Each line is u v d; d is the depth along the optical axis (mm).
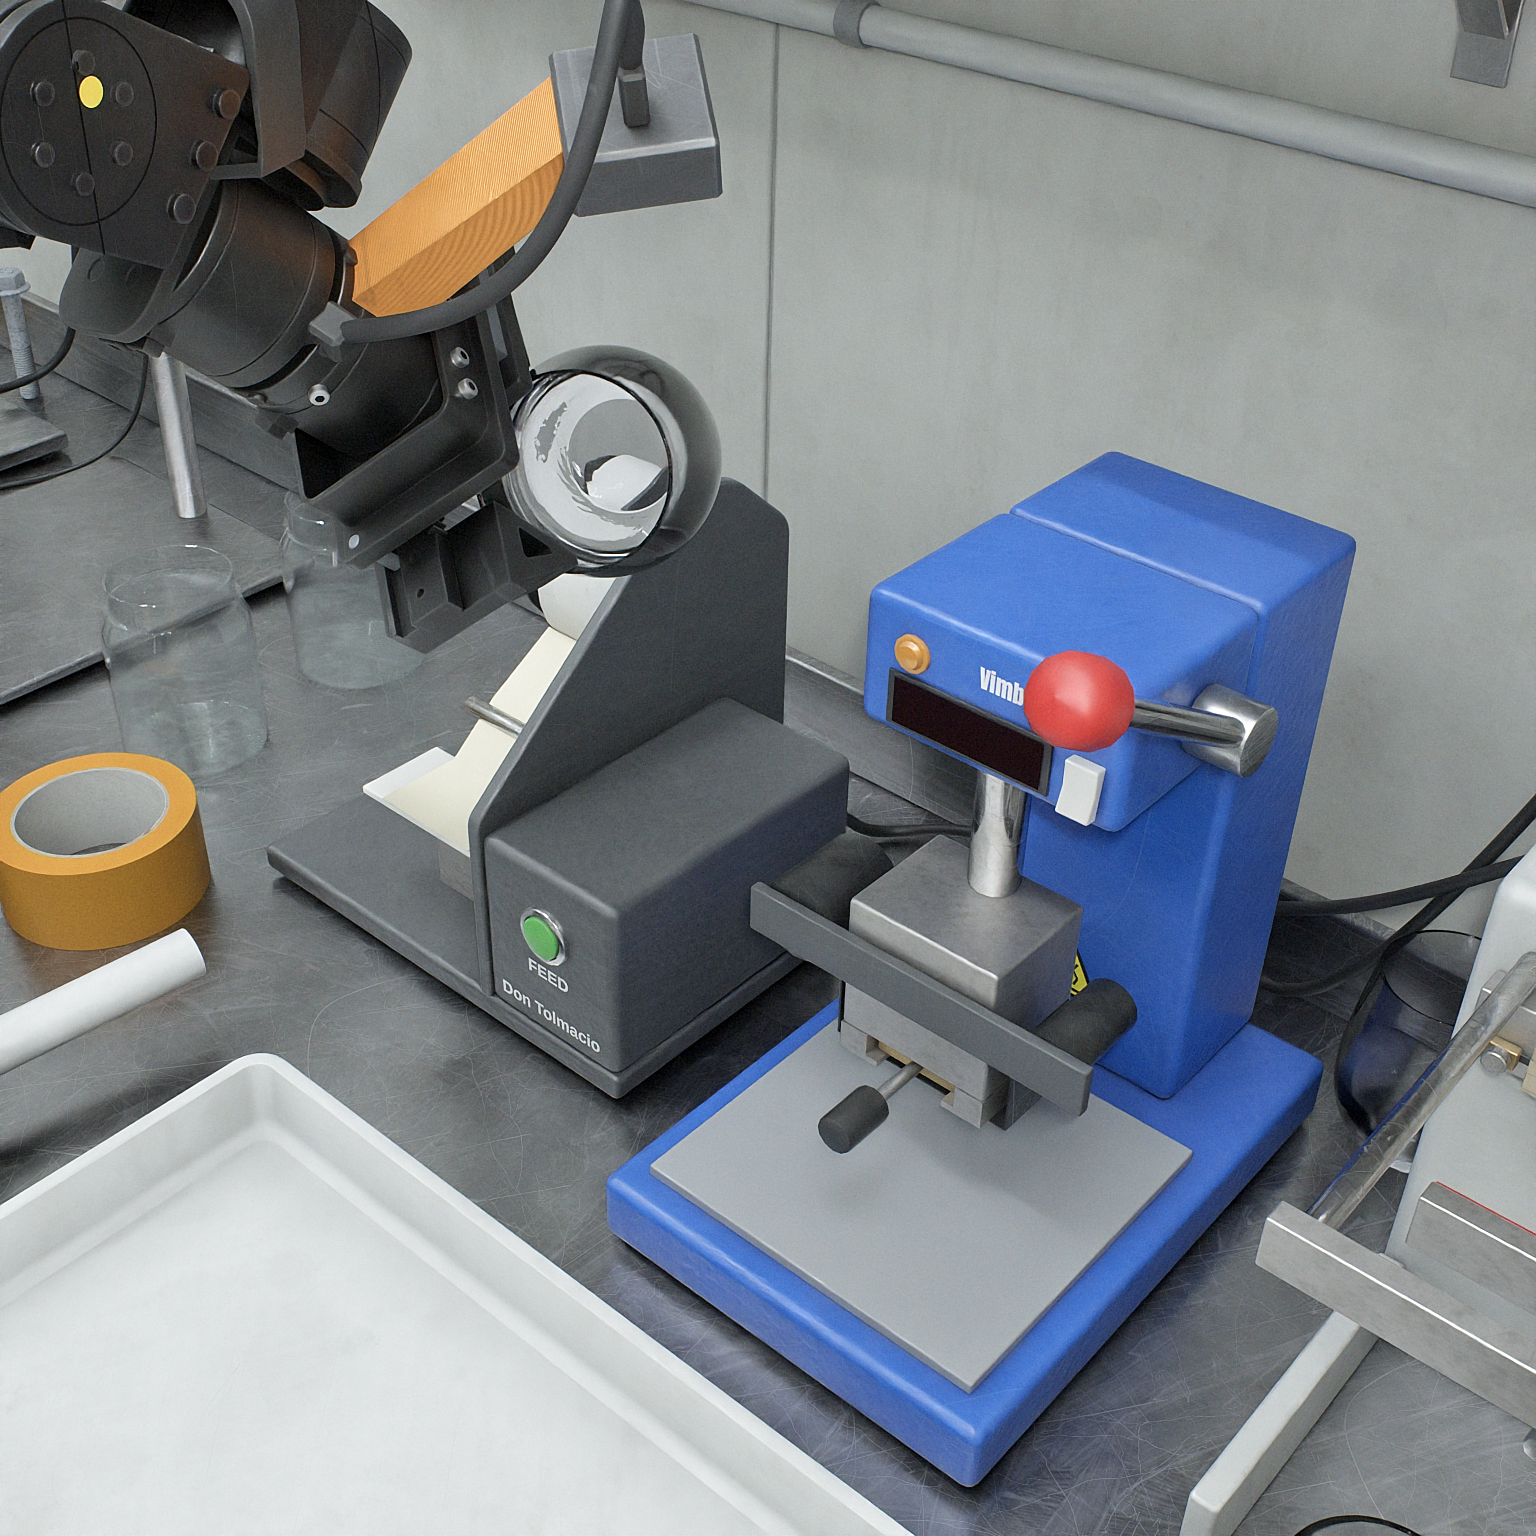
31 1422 751
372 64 541
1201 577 728
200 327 530
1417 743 954
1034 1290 764
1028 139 955
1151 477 797
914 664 710
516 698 956
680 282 1160
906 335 1060
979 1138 832
